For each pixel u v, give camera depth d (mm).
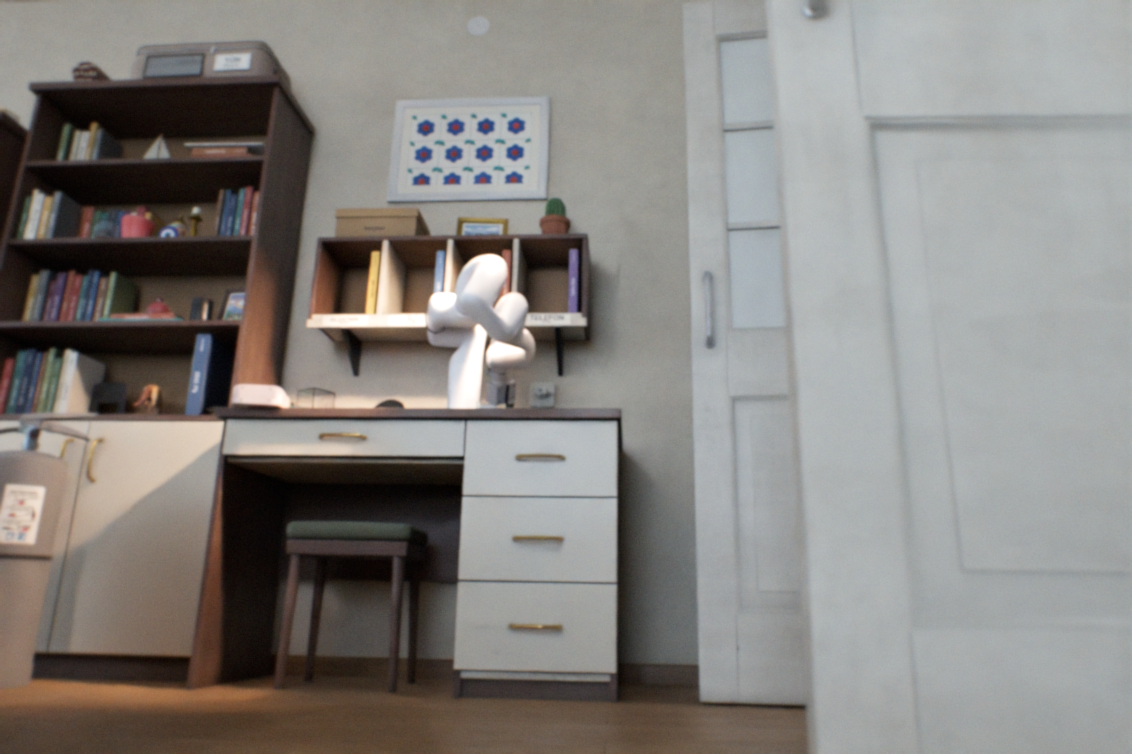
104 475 2470
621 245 2951
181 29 3355
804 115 955
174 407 2861
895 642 787
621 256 2939
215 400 2667
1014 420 846
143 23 3377
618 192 3012
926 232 910
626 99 3121
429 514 2674
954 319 880
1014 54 965
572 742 1452
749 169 2432
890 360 870
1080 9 979
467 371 2388
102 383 2801
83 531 2425
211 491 2434
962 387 858
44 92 2897
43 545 2198
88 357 2937
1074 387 853
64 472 2284
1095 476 826
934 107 950
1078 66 957
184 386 2881
